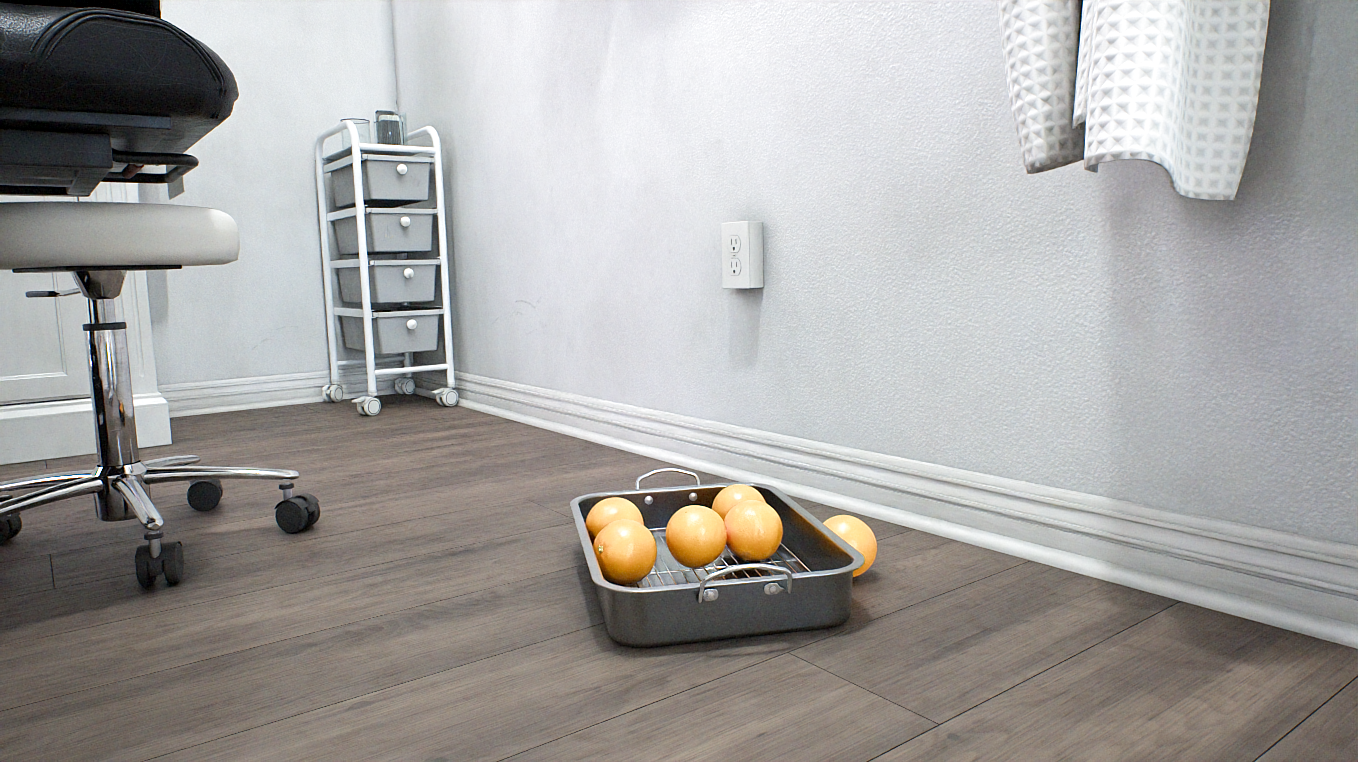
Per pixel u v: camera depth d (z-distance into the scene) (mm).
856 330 1375
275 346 2696
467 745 726
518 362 2326
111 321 1241
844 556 986
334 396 2718
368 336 2438
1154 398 1020
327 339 2784
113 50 928
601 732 741
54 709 807
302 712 789
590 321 2013
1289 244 899
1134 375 1036
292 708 797
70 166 990
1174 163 808
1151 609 966
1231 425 958
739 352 1604
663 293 1776
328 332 2728
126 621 1012
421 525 1367
